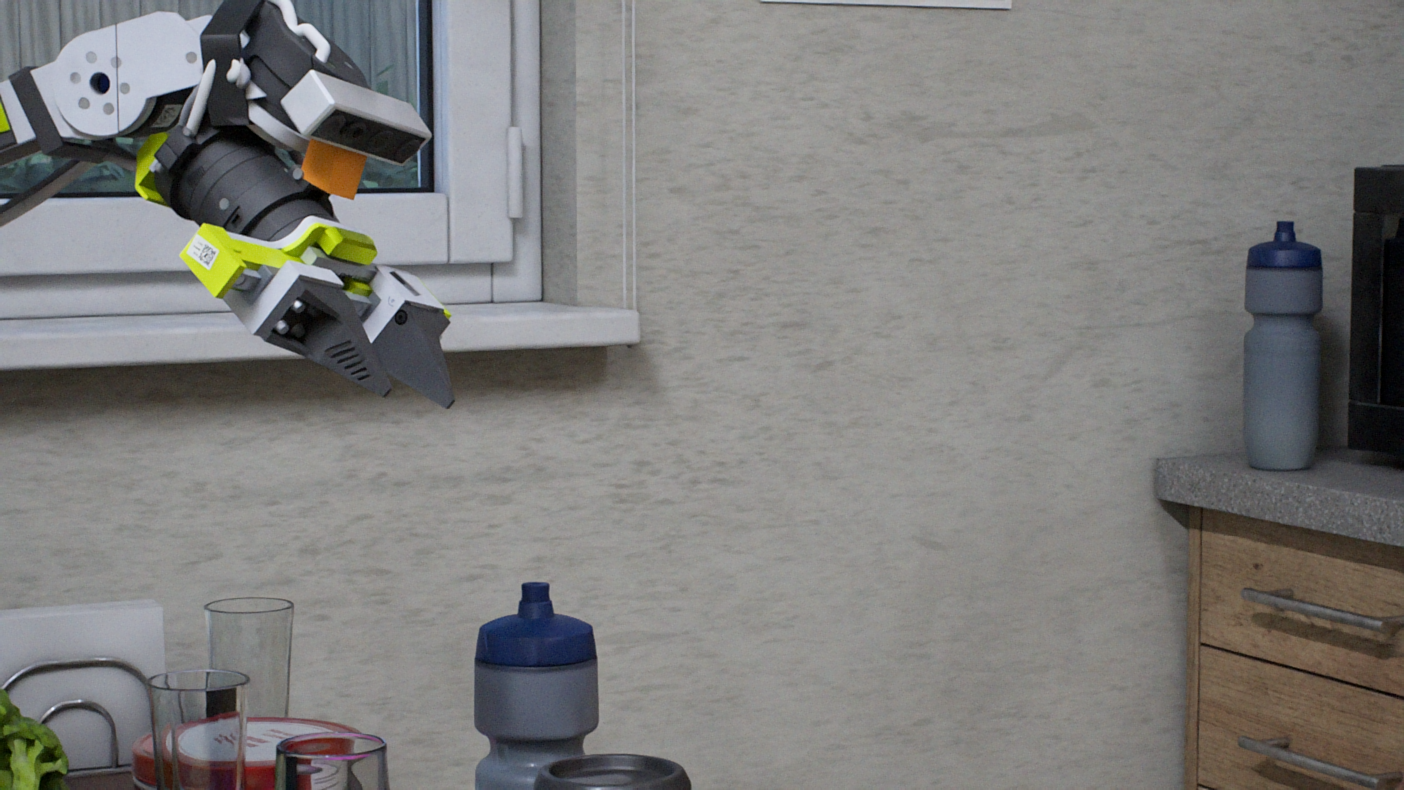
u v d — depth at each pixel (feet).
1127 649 9.326
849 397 8.754
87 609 7.267
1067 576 9.189
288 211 4.807
